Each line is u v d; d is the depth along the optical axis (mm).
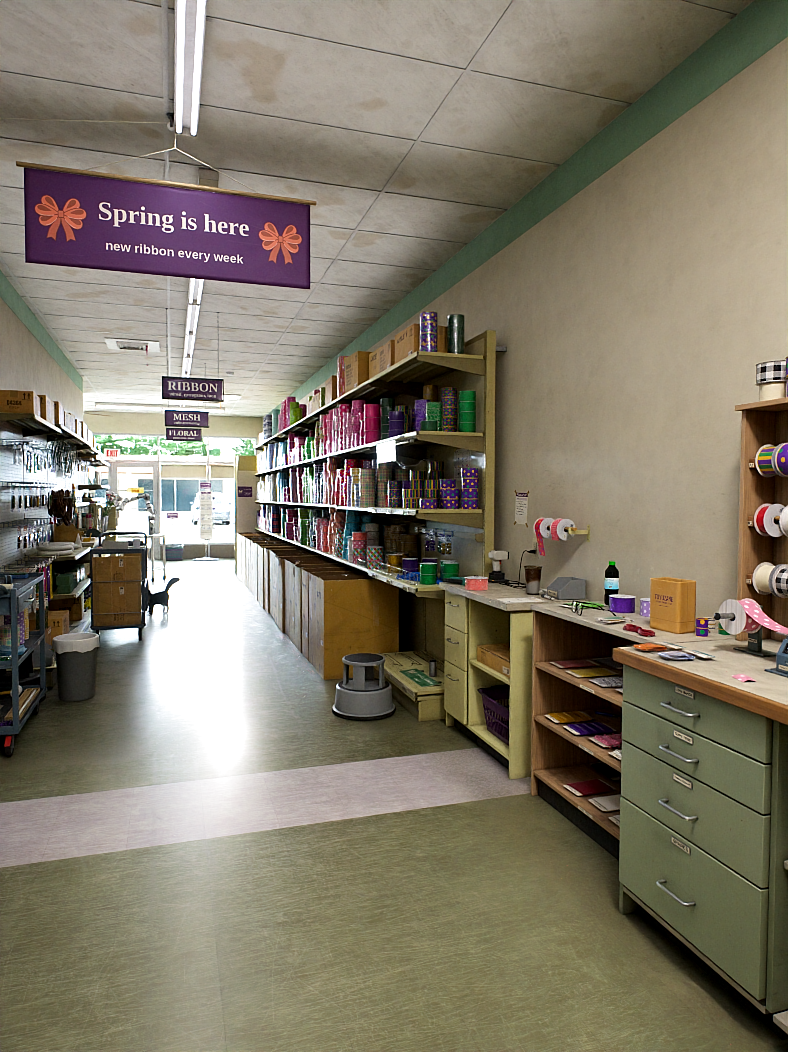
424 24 2627
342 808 3080
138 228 3228
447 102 3138
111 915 2289
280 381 10799
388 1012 1863
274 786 3312
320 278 5691
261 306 6534
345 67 2893
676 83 2871
